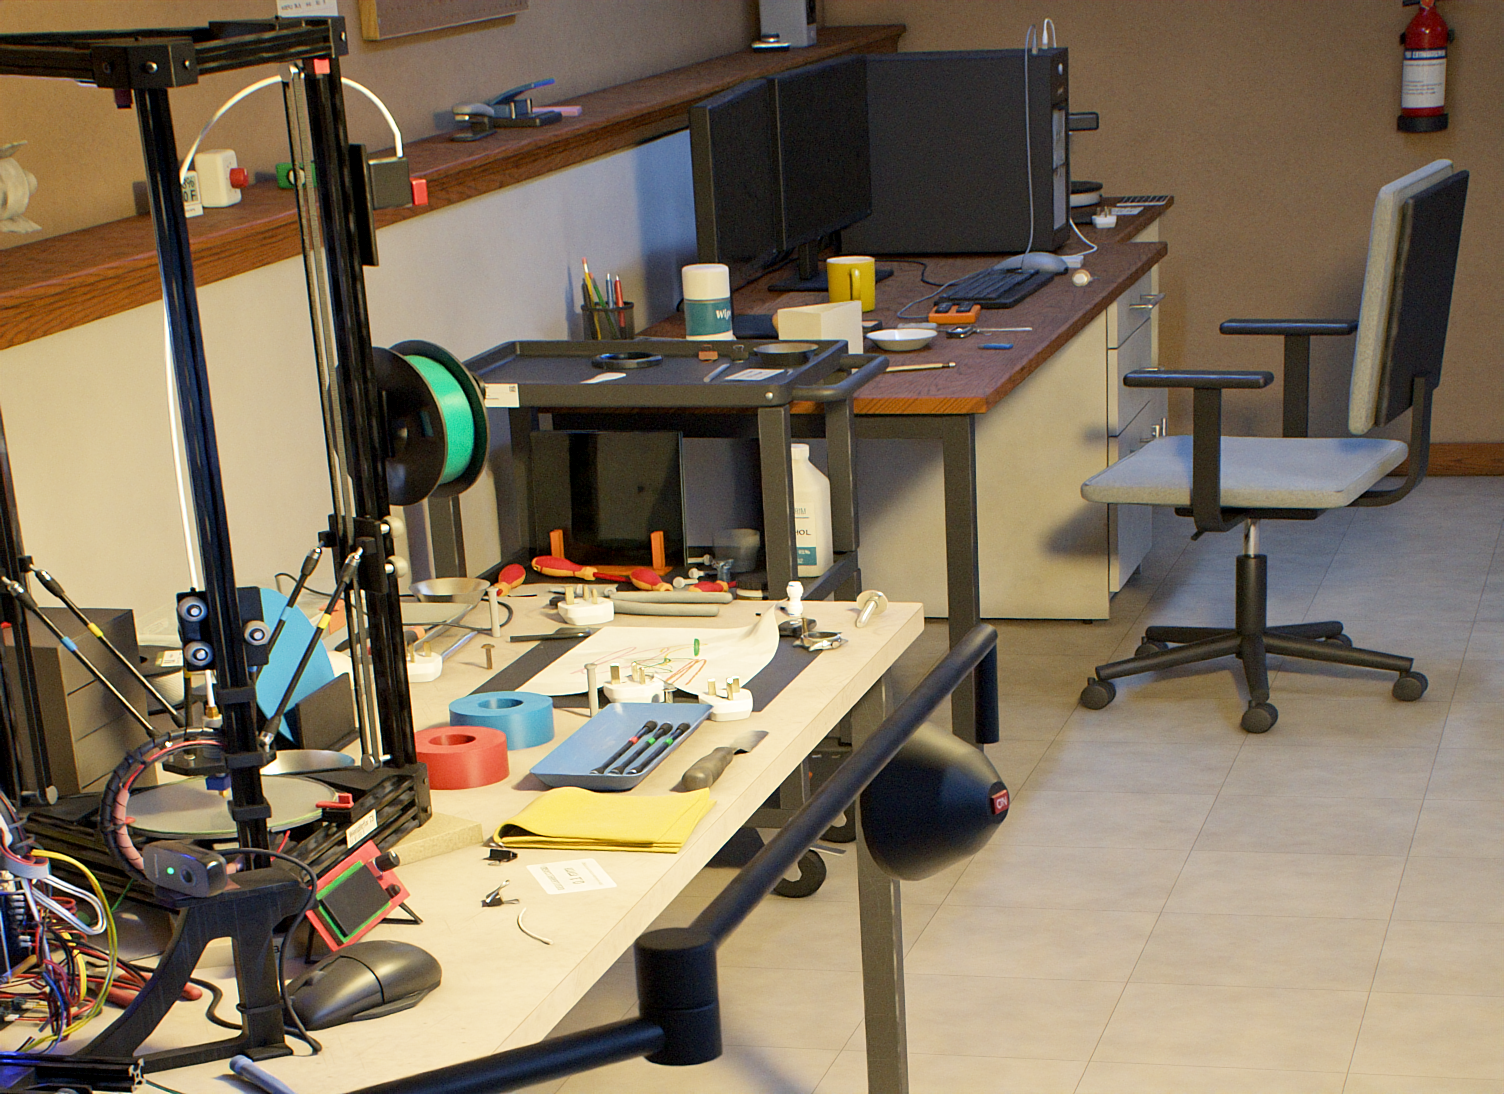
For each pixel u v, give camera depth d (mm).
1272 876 4792
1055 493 6264
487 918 2534
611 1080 4102
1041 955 4496
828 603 3533
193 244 3952
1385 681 5840
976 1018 4266
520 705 3023
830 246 6584
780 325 4915
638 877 2621
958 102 6227
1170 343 7620
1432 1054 4081
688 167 6003
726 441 6332
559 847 2699
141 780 2879
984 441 6255
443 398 2601
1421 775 5263
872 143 6292
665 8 6347
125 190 4191
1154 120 7436
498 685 3239
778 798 4802
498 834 2717
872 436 4916
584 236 5451
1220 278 7538
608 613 3486
